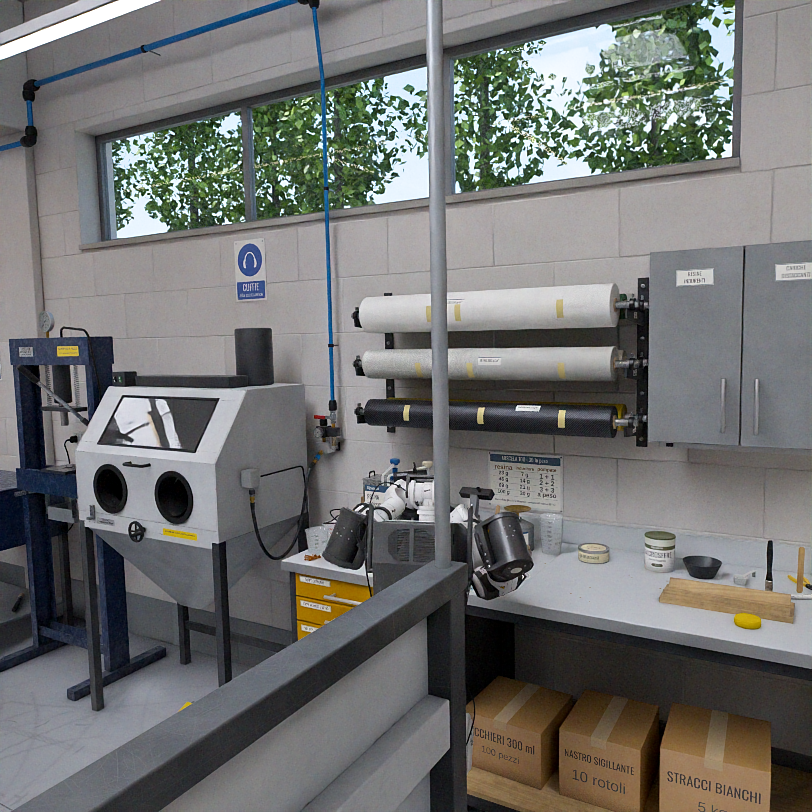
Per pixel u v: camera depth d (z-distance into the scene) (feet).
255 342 10.377
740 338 7.150
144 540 10.162
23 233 14.135
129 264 12.957
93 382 11.457
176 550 9.906
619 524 8.890
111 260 13.195
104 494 10.458
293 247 11.046
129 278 12.993
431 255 3.490
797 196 7.602
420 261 9.953
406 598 3.208
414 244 9.976
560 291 8.035
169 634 13.349
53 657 12.883
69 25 8.862
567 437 9.121
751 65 7.705
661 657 8.788
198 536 9.454
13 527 12.968
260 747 2.559
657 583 7.636
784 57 7.544
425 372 9.006
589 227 8.737
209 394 9.944
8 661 12.458
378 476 9.898
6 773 9.407
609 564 8.300
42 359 11.983
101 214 13.887
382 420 9.405
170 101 12.074
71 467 12.375
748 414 7.177
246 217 12.049
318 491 11.246
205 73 11.621
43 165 13.935
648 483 8.665
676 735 7.252
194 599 10.551
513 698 8.446
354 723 3.086
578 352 8.025
